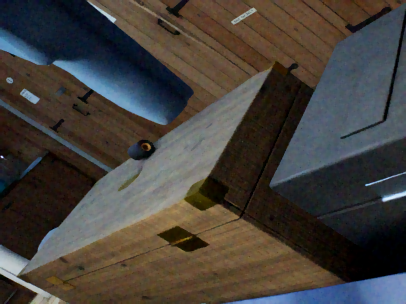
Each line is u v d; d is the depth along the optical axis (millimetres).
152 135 3302
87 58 74
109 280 1114
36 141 4996
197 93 2828
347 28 2155
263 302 402
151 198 896
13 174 5182
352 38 934
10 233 4376
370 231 662
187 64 2667
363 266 850
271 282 876
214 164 773
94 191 1539
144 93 88
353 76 754
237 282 917
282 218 793
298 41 2306
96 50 74
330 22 2162
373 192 590
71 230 1266
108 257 1006
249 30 2347
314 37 2257
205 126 1068
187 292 1029
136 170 1268
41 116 3567
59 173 5015
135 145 1281
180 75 2754
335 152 584
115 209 1059
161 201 825
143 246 913
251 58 2487
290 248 764
